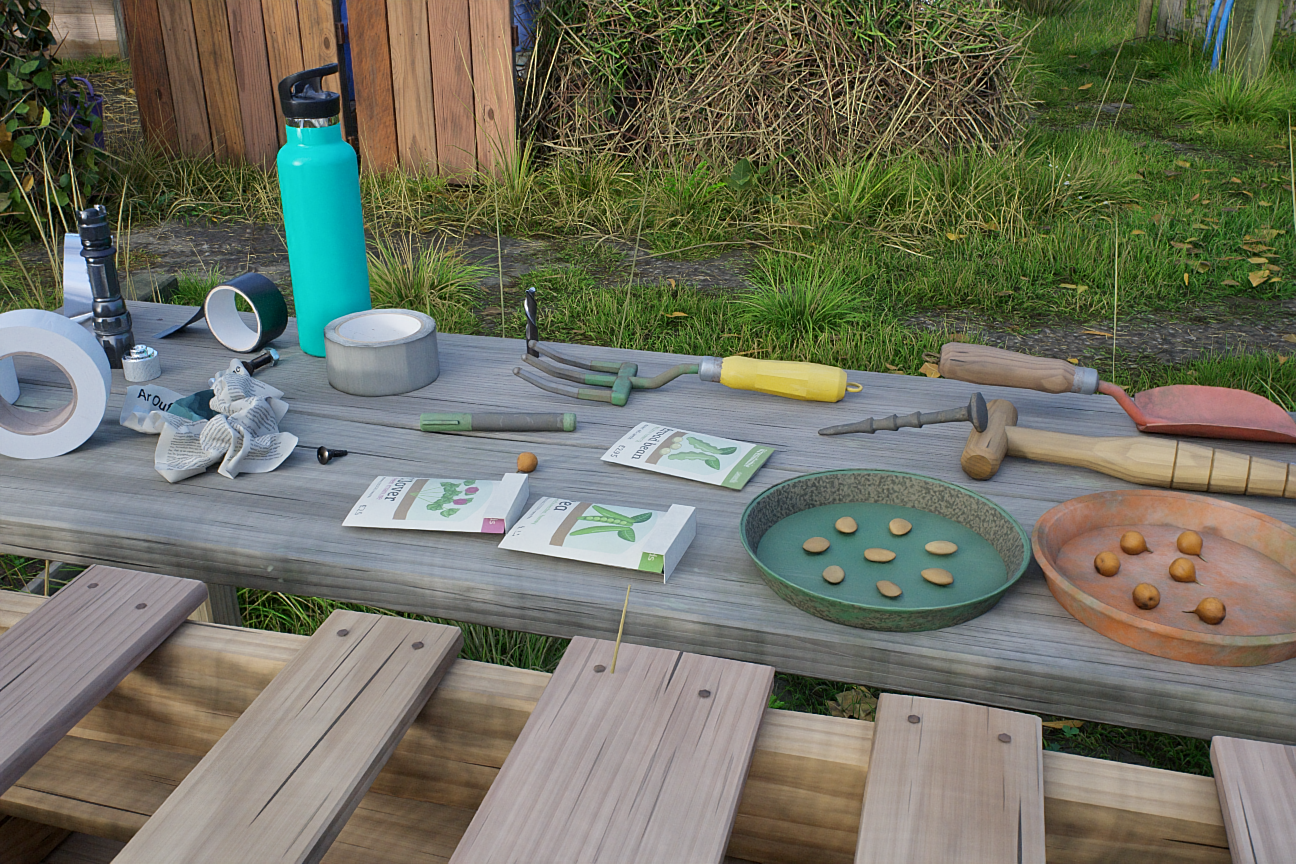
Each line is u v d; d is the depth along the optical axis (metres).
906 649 0.781
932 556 0.875
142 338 1.284
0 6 3.971
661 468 0.993
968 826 0.590
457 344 1.269
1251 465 0.939
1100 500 0.902
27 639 0.732
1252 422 1.071
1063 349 3.182
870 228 3.989
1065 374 1.057
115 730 0.800
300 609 1.951
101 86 6.820
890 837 0.583
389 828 0.763
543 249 4.002
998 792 0.612
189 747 0.790
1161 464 0.957
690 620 0.815
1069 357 3.122
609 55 4.545
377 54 4.503
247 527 0.925
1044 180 4.416
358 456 1.031
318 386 1.169
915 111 4.556
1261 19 5.719
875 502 0.947
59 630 0.741
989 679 0.773
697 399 1.136
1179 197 4.493
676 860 0.571
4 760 0.636
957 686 0.781
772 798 0.686
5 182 4.001
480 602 0.856
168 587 0.784
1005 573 0.854
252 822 0.595
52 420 1.038
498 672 0.732
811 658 0.802
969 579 0.847
